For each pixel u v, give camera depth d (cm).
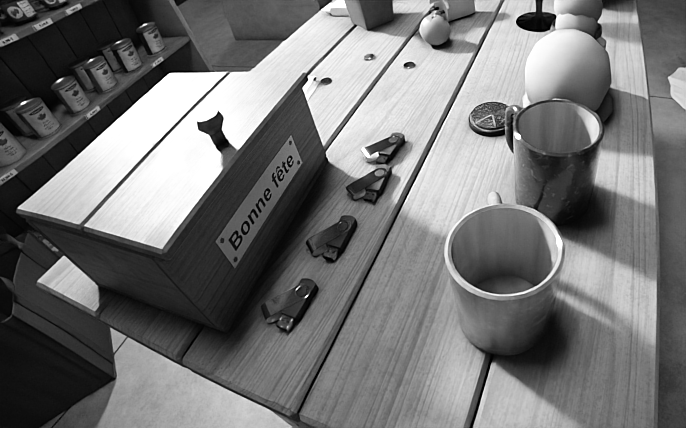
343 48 77.6
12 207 135.3
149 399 103.4
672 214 129.8
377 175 49.2
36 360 92.3
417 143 54.3
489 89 61.3
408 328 35.6
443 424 29.1
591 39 49.3
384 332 35.6
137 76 150.0
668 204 133.1
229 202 36.8
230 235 37.0
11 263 107.5
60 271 44.6
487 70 65.3
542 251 32.7
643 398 28.1
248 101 42.3
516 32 73.7
